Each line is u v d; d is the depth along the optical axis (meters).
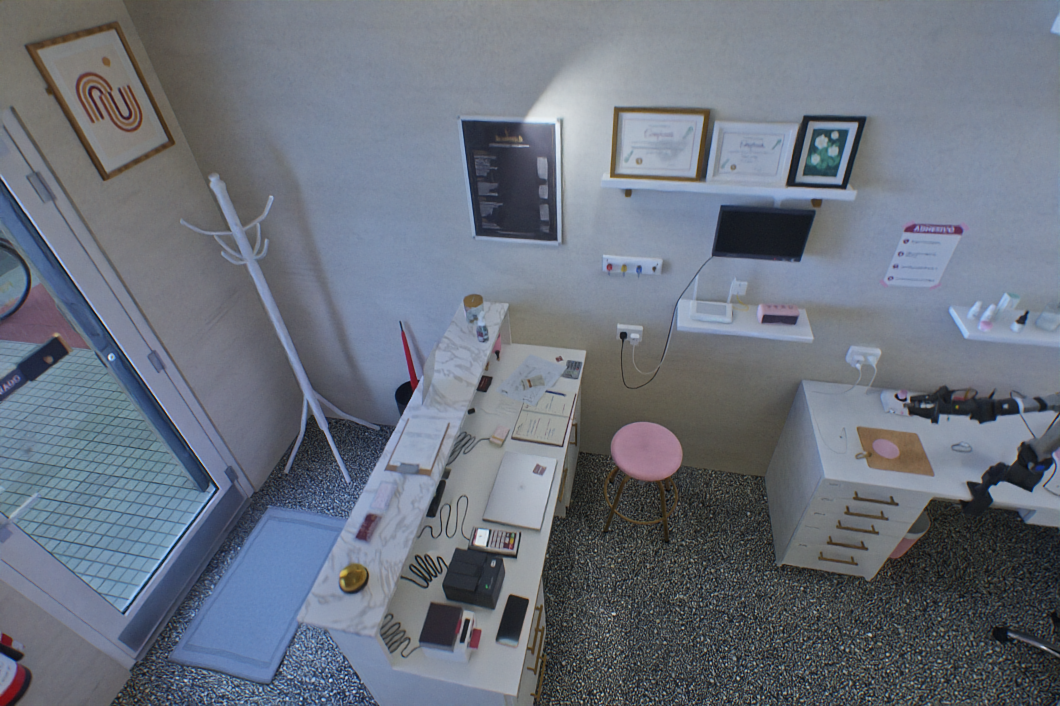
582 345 2.657
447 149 2.144
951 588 2.506
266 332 2.986
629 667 2.301
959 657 2.287
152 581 2.436
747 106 1.834
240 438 2.867
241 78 2.124
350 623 1.473
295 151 2.284
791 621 2.420
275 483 3.083
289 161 2.320
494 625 1.693
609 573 2.616
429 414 2.048
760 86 1.788
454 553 1.771
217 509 2.785
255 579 2.648
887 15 1.604
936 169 1.843
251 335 2.872
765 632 2.389
